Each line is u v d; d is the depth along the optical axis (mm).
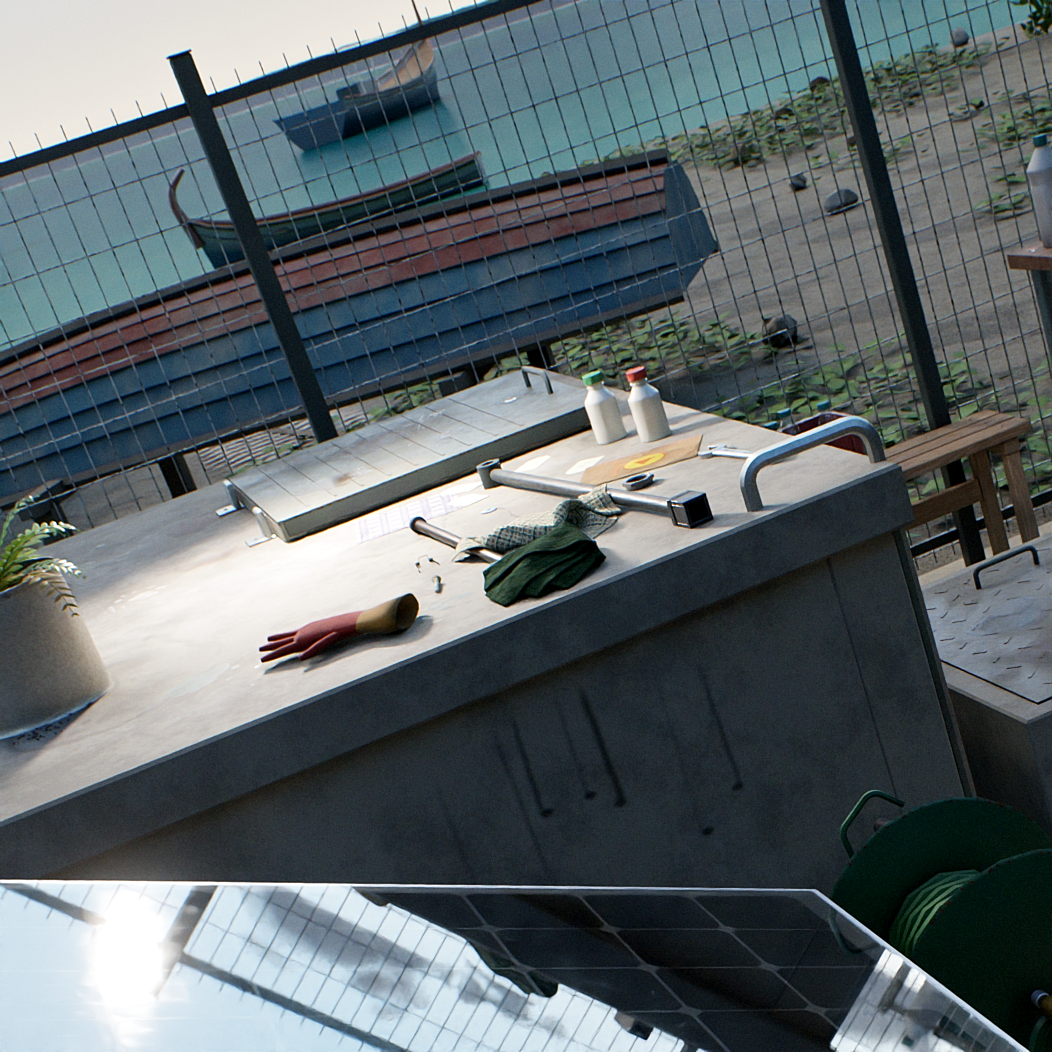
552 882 3306
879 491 3271
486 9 4990
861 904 2930
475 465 4178
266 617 3585
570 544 3213
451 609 3265
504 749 3207
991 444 5492
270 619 3563
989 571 4371
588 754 3261
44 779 3069
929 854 2946
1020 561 4373
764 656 3319
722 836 3392
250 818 3094
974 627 4081
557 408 4285
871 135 5400
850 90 5344
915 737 3466
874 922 2947
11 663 3307
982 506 5816
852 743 3426
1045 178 5405
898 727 3449
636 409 3932
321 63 4892
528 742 3218
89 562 4547
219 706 3150
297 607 3585
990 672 3835
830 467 3372
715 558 3205
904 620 3391
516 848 3265
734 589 3232
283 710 3035
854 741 3427
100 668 3435
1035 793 3682
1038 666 3791
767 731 3362
